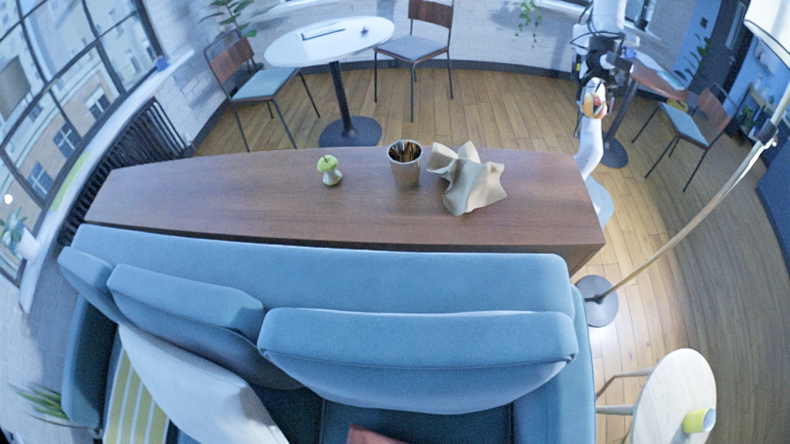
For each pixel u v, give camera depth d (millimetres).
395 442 494
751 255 1066
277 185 673
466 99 2100
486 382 331
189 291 397
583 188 627
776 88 1120
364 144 1794
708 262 1133
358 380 341
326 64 2434
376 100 2109
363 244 577
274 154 745
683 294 1057
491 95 2137
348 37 1219
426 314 411
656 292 1100
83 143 866
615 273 1200
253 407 370
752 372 570
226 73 1417
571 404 436
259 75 1646
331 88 2308
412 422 571
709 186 1512
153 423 473
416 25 2108
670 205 1424
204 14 1667
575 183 637
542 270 444
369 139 1821
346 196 640
